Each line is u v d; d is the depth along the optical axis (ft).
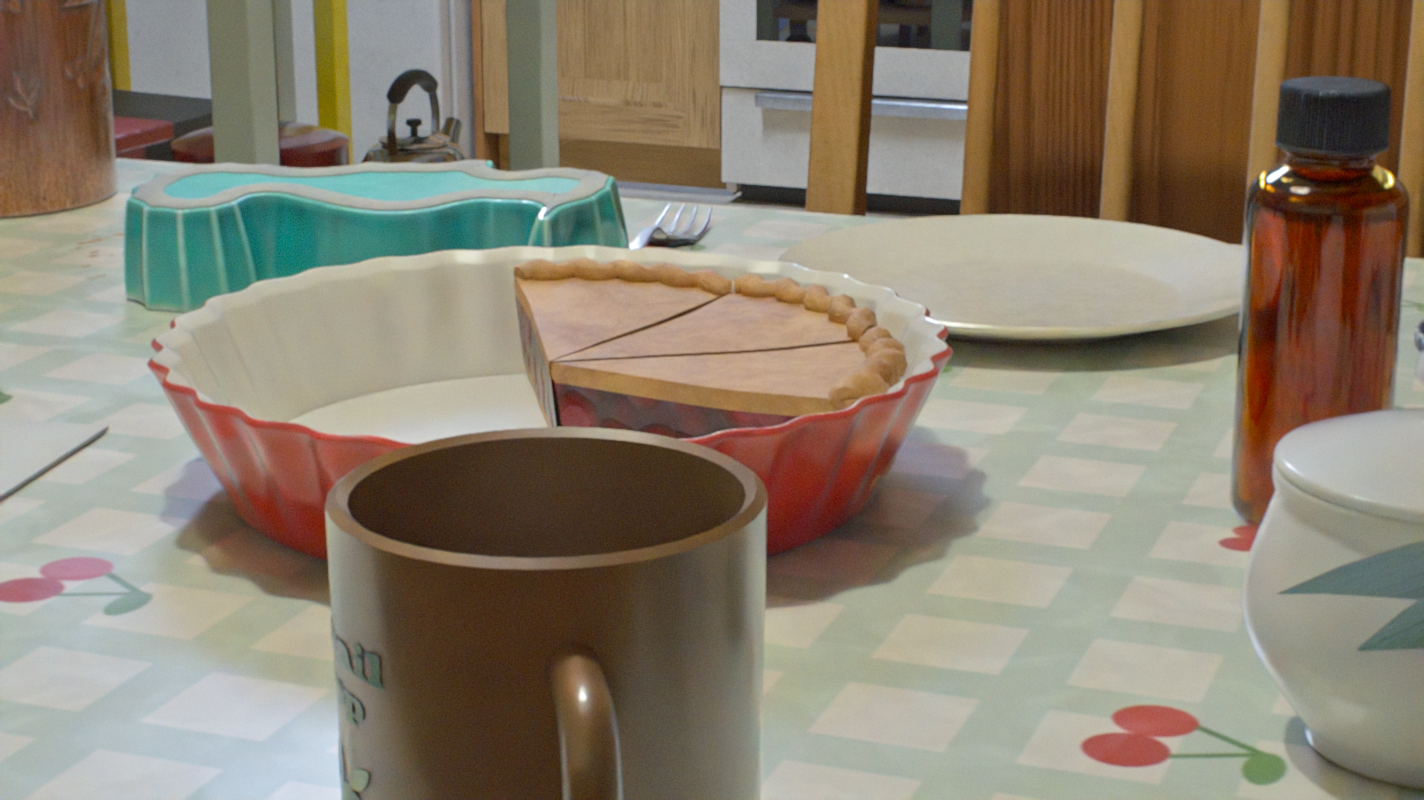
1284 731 1.989
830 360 2.547
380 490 1.636
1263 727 1.997
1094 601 2.261
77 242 3.634
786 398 2.431
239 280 3.248
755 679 1.575
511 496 1.704
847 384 2.397
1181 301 3.223
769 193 15.888
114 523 2.464
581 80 16.029
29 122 3.763
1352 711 1.855
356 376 2.801
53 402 2.861
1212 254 3.359
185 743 1.968
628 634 1.476
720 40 15.496
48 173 3.797
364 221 3.177
